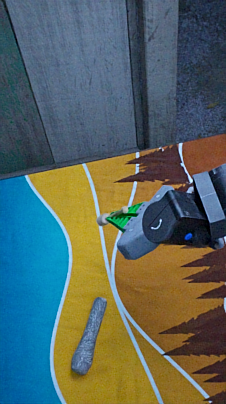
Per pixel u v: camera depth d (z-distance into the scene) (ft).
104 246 4.019
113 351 3.596
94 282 3.871
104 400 3.440
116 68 5.498
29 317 3.776
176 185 4.252
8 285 3.922
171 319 3.676
